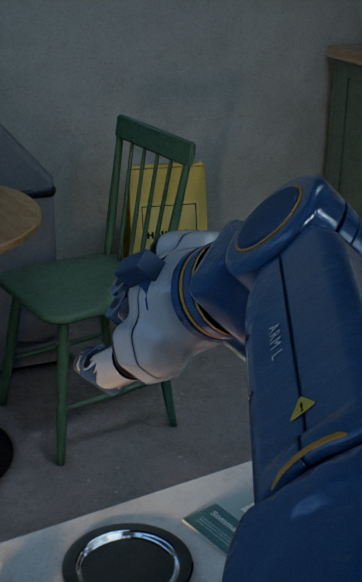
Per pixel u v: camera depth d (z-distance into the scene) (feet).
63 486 8.320
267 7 11.896
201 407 9.613
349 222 1.520
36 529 7.765
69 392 9.840
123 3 10.885
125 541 3.911
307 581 0.827
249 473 4.386
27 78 10.620
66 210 11.475
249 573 0.887
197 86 11.789
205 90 11.870
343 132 12.663
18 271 9.032
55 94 10.861
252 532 0.934
